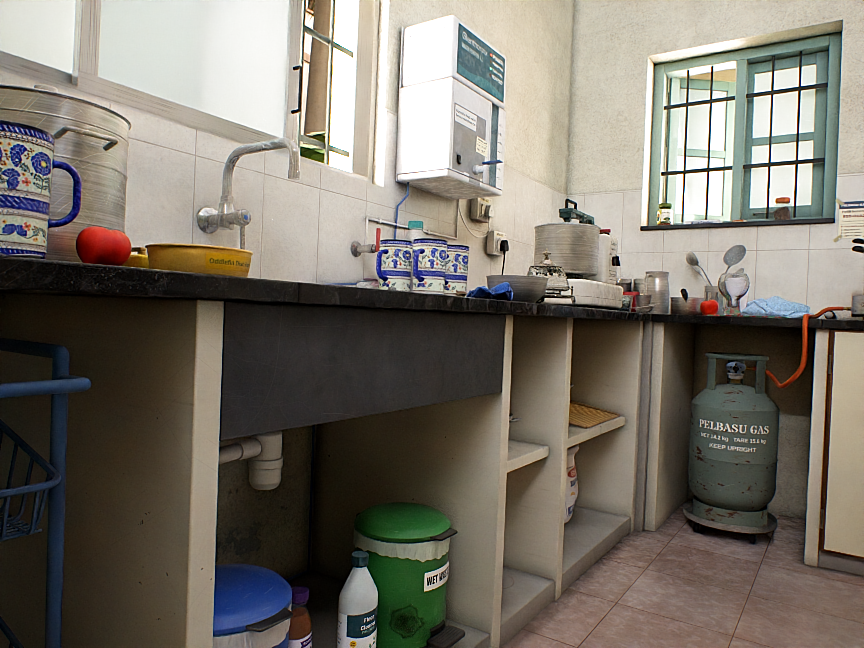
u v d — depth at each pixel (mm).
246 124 1598
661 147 3089
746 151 2928
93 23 1259
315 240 1735
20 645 698
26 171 699
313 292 886
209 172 1443
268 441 1293
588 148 3174
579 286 2057
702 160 3155
